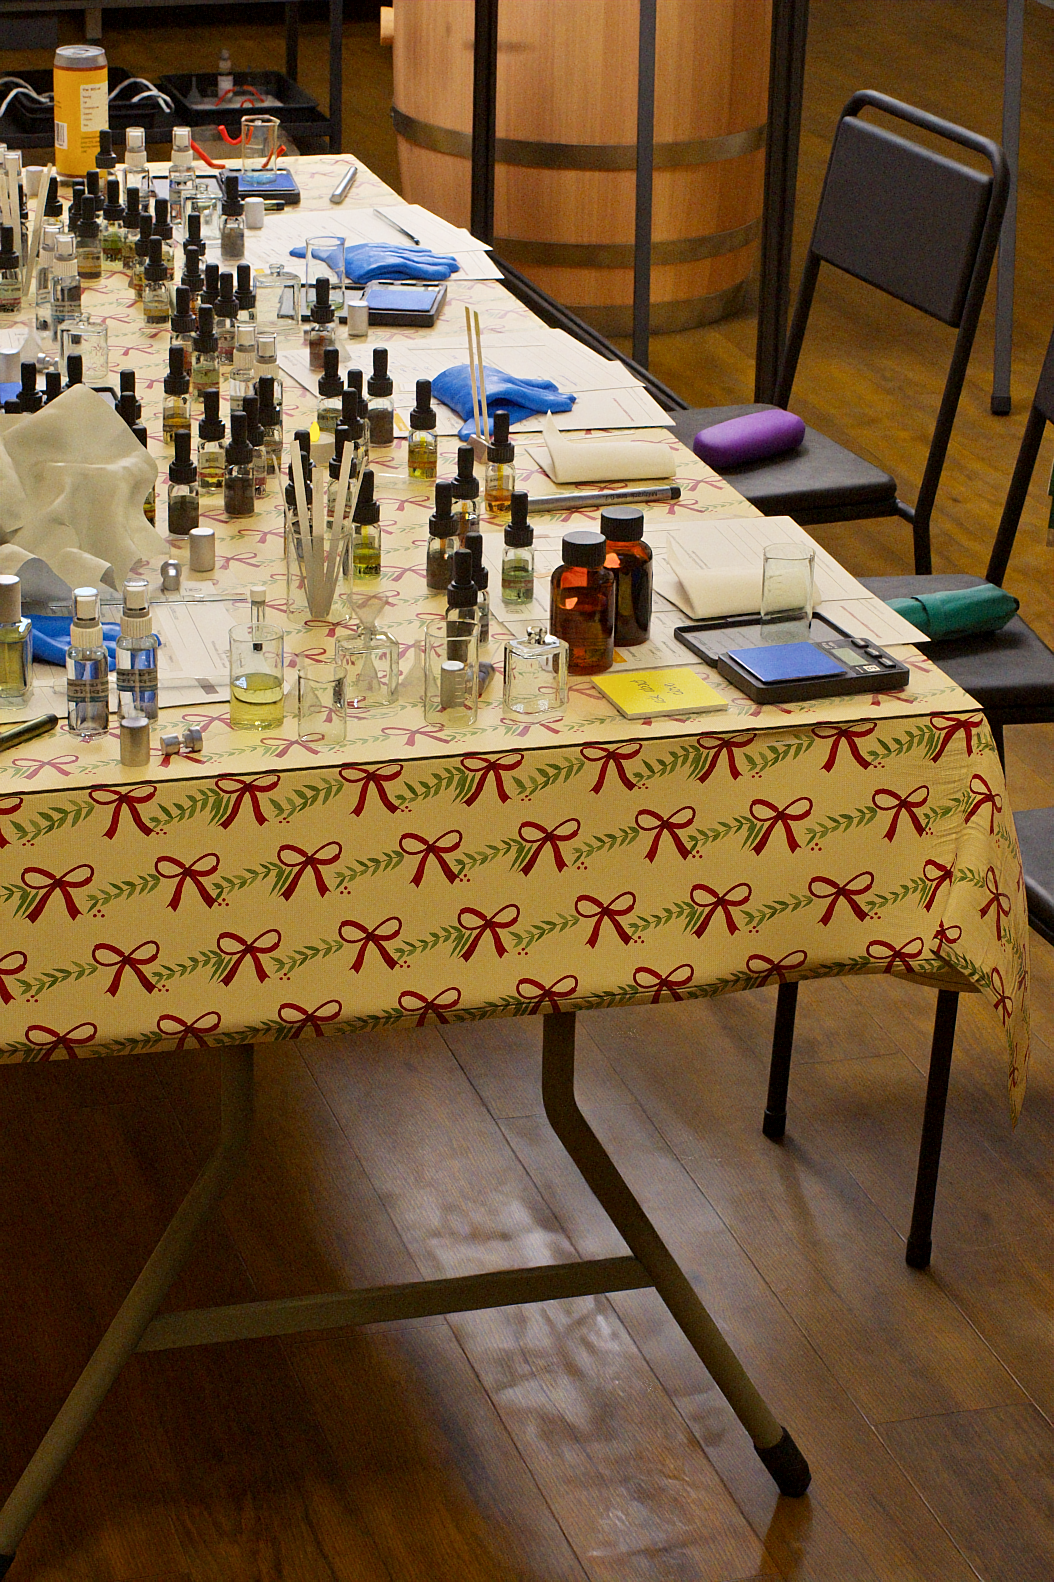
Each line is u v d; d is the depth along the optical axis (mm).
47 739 2600
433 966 2649
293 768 2570
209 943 2593
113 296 3714
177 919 2580
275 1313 2891
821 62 8751
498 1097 3759
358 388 3170
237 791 2558
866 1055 3867
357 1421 3187
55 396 3146
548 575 2940
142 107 7071
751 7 6324
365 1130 3686
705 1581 2977
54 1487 3081
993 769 2700
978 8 9455
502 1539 3026
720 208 6427
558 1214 3536
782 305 4913
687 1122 3718
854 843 2700
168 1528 3030
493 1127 3698
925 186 4205
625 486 3171
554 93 6249
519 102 6271
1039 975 4059
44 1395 3214
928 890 2721
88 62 4098
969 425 6001
